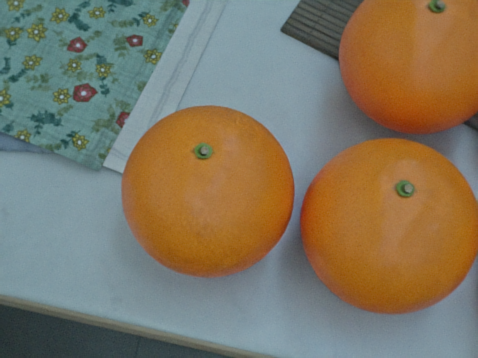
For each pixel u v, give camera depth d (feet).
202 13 1.300
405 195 0.892
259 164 0.929
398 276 0.893
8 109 1.188
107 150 1.169
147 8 1.295
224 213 0.905
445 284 0.916
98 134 1.178
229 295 1.085
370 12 1.050
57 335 3.444
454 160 1.189
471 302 1.087
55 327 3.460
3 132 1.182
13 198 1.147
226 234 0.914
